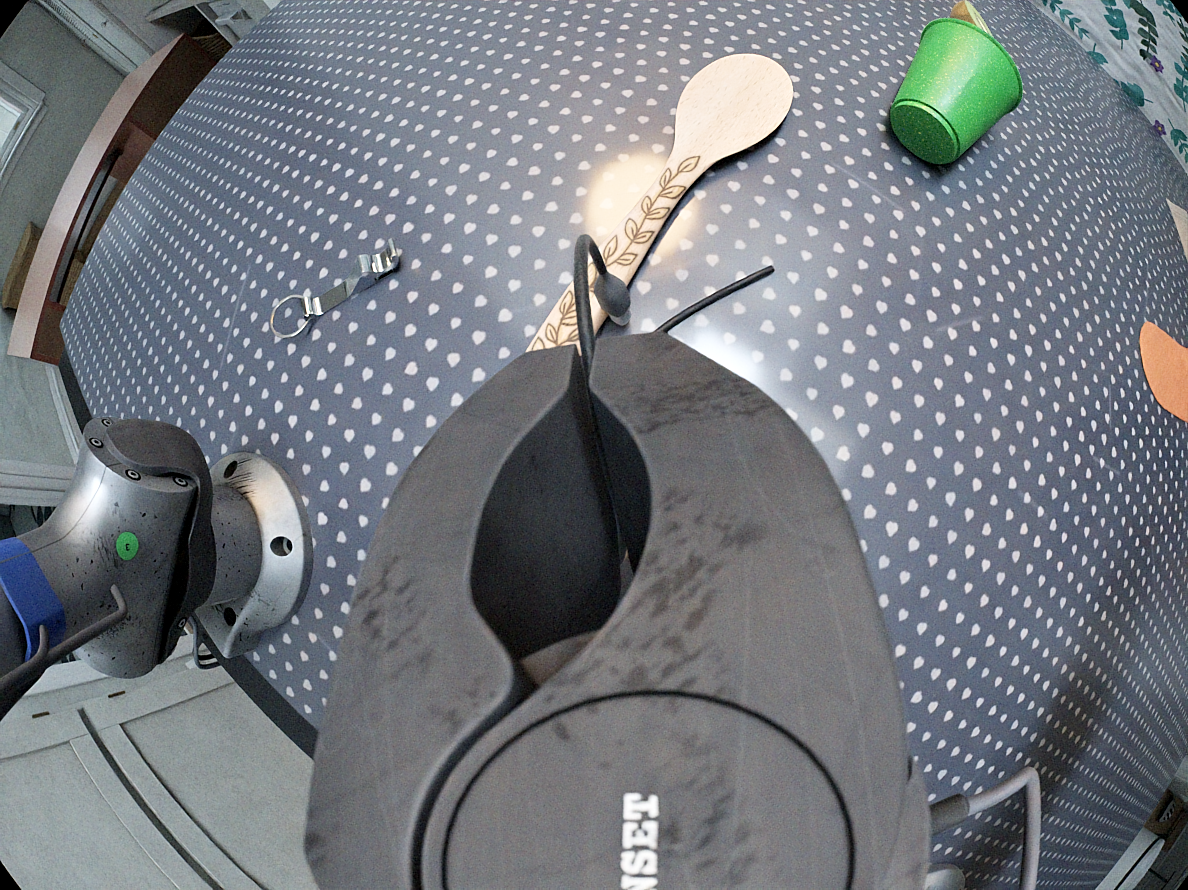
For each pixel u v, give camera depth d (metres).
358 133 0.267
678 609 0.050
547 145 0.251
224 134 0.290
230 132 0.289
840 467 0.221
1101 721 0.178
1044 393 0.211
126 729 0.466
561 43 0.259
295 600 0.232
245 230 0.270
